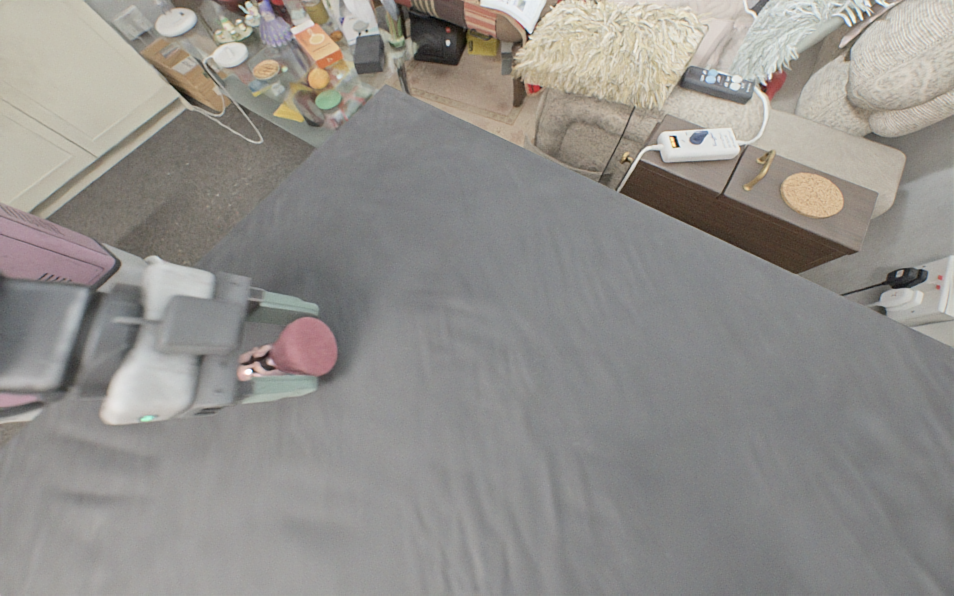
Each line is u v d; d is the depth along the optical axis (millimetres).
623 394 252
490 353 272
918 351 248
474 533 226
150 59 1511
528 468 238
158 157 1534
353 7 1010
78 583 232
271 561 228
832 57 732
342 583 221
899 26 525
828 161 624
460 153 356
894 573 202
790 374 249
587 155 905
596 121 759
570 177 333
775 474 226
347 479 244
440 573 219
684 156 565
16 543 245
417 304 293
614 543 218
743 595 203
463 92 1536
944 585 198
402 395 264
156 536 240
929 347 249
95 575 233
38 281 147
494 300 289
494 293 292
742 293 275
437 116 380
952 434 227
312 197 348
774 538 213
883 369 245
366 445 252
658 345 264
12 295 141
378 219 331
